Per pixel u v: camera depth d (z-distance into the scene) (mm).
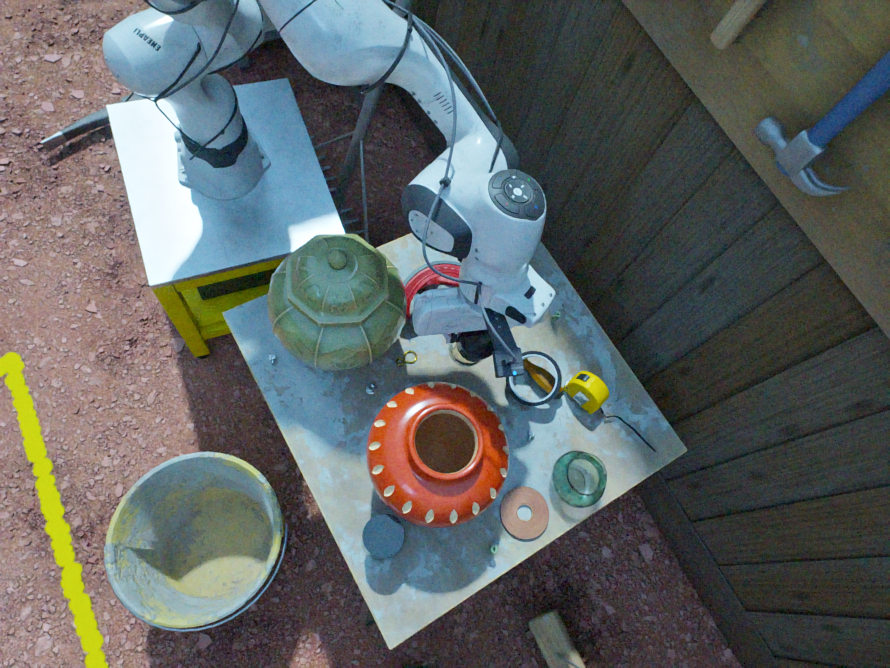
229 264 1181
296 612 1333
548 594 1431
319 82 1924
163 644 1272
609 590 1456
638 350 1312
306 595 1348
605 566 1476
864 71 681
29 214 1598
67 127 1660
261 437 1465
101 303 1533
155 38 889
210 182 1199
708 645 1442
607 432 1052
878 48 660
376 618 883
